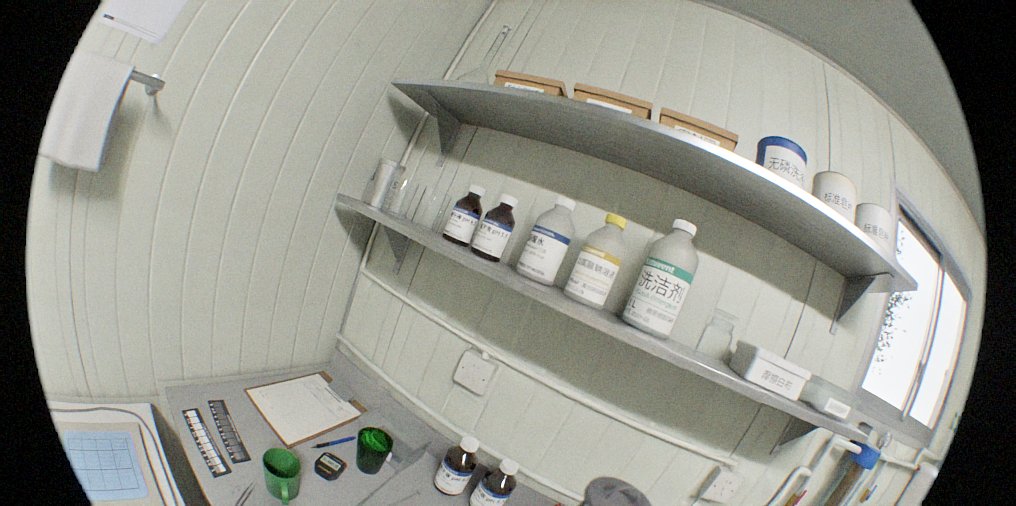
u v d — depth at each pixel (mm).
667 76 636
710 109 591
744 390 350
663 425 574
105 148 129
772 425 463
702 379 556
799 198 338
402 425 780
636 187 653
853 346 386
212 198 430
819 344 439
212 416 410
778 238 514
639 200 648
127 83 123
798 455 407
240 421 464
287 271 683
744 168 381
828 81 424
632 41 674
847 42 285
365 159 782
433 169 858
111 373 199
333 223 773
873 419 292
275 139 520
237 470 341
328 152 666
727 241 565
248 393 560
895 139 298
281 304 693
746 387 349
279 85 464
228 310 538
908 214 301
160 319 353
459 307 785
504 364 728
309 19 431
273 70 432
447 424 743
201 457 295
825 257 425
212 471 288
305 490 415
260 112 456
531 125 663
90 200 135
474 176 806
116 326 230
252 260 575
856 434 218
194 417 362
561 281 698
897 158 303
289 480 358
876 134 348
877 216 281
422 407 774
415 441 760
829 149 447
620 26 689
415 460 688
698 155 435
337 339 934
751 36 532
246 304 587
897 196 316
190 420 345
